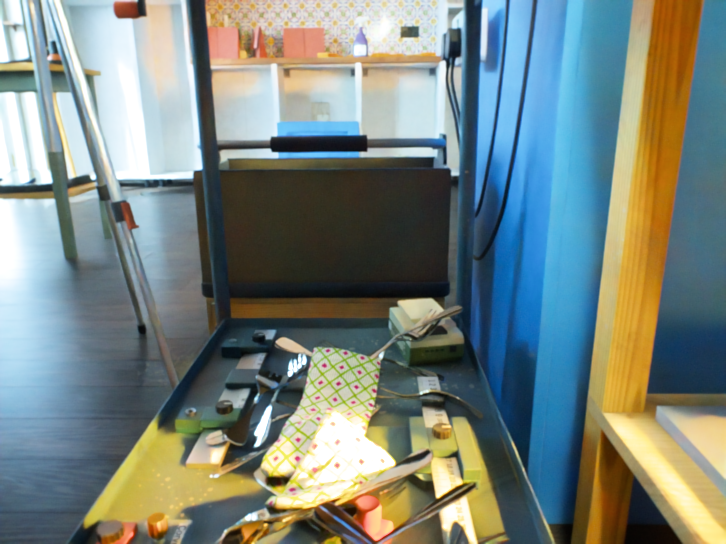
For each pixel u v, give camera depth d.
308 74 4.405
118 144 4.591
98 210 3.437
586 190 0.690
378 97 4.441
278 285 1.035
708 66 0.647
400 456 0.547
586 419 0.674
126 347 1.461
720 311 0.729
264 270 1.033
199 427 0.604
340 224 1.005
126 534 0.440
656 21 0.514
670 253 0.709
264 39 4.357
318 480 0.504
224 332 0.879
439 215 0.997
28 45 3.954
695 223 0.698
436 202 0.991
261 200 0.996
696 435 0.554
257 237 1.015
